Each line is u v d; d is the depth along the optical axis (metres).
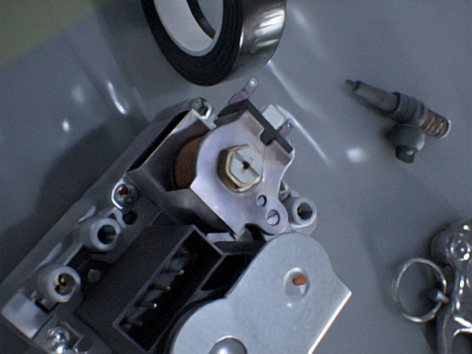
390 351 0.281
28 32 0.226
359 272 0.277
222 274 0.182
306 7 0.276
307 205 0.218
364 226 0.280
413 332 0.287
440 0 0.308
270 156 0.185
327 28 0.279
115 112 0.237
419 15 0.302
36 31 0.227
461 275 0.285
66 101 0.229
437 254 0.289
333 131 0.277
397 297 0.276
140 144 0.219
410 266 0.289
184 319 0.165
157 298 0.177
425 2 0.304
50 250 0.195
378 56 0.290
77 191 0.229
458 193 0.304
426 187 0.296
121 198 0.193
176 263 0.180
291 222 0.216
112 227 0.189
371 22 0.290
